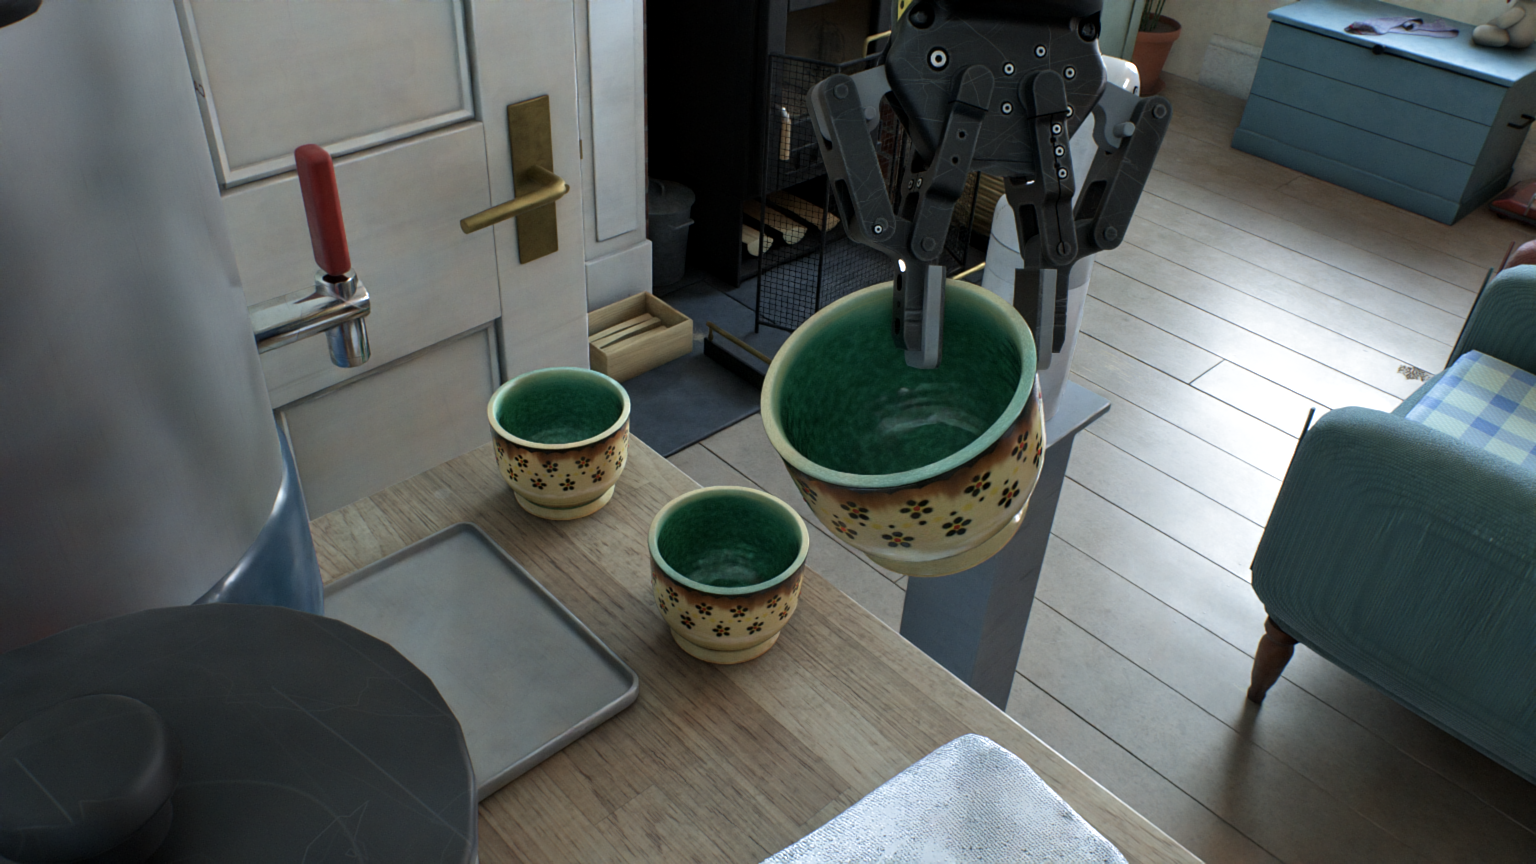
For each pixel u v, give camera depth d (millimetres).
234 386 457
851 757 693
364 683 246
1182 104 4166
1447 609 1549
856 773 684
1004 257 1011
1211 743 1869
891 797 649
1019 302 450
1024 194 439
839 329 455
